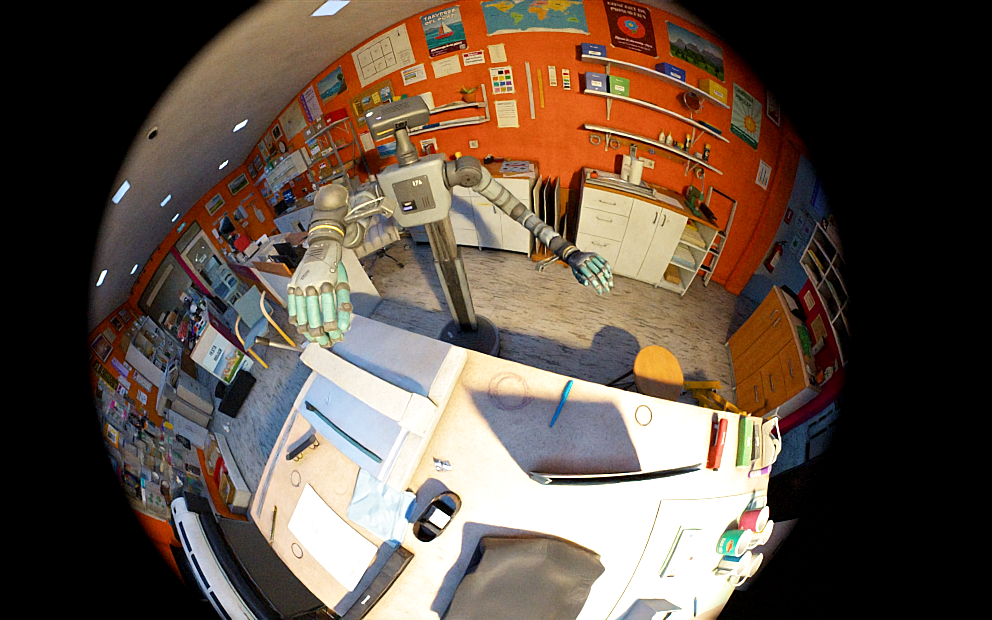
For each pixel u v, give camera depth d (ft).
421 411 1.429
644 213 4.232
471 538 1.156
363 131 6.691
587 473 1.297
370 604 0.659
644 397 1.509
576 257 1.787
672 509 0.842
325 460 1.630
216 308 10.605
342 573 0.900
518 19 1.854
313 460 1.631
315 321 0.761
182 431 2.856
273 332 7.835
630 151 4.152
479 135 5.935
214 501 2.150
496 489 1.371
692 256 4.548
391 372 1.914
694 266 4.509
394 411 1.452
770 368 1.654
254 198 12.020
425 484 1.460
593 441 1.431
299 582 1.557
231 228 8.833
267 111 4.259
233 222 10.878
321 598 0.640
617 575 0.667
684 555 0.457
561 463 1.394
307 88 4.480
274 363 6.697
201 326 4.876
